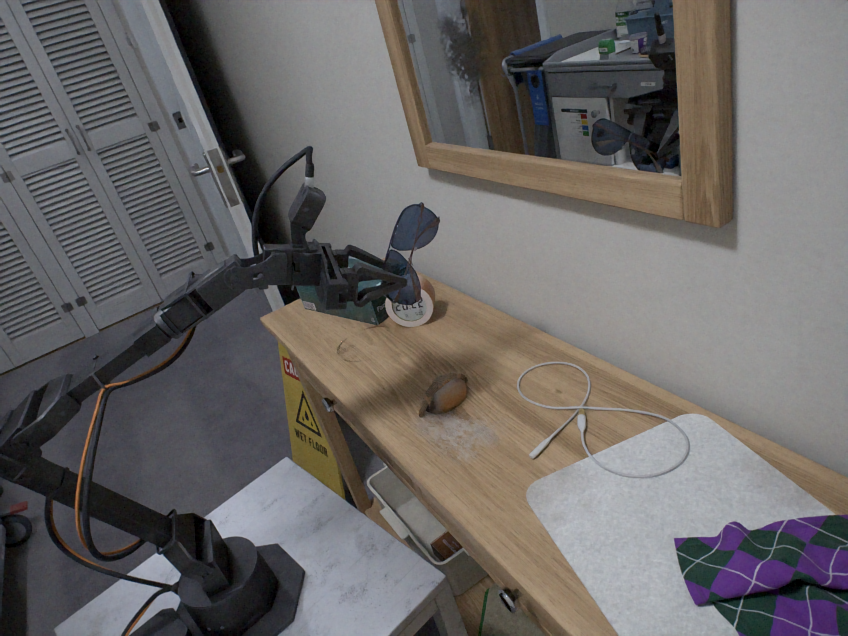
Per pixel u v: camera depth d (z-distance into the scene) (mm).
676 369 826
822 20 489
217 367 2954
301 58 1430
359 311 1213
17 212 3336
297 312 1345
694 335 769
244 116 2076
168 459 2398
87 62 3298
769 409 720
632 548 634
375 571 940
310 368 1124
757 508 637
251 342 3092
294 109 1628
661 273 769
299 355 1176
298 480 1167
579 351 959
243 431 2433
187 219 3808
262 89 1780
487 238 1089
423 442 867
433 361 1040
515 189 950
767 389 709
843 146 519
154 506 2171
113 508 799
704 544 615
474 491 763
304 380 1399
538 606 620
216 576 862
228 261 744
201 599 872
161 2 2276
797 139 550
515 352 1001
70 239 3521
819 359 633
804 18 500
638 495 690
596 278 882
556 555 655
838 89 503
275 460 2223
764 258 634
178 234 3814
